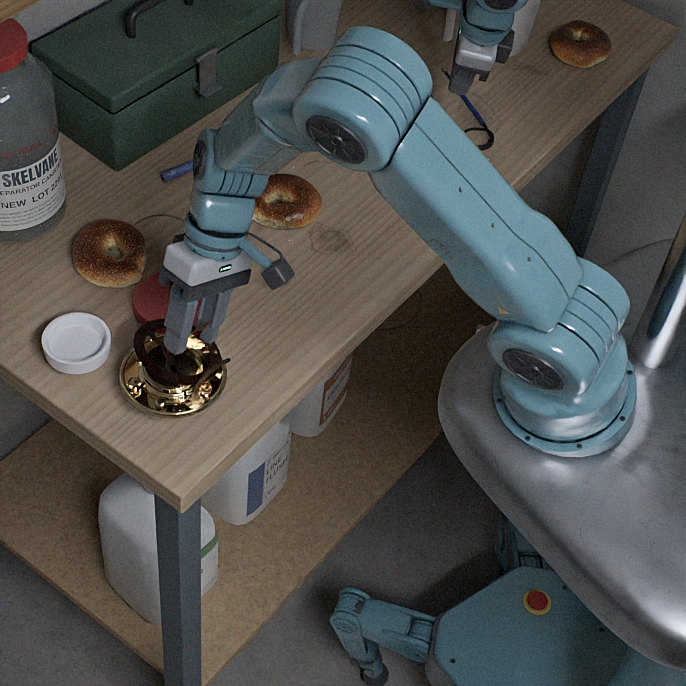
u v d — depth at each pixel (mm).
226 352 1489
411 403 2321
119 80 1597
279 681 2178
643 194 2290
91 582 2029
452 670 1931
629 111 2108
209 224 1282
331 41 1899
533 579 2047
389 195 1070
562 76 1891
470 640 1966
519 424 1305
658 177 2244
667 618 1201
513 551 2106
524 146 1778
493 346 1189
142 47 1645
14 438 2220
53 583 2030
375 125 981
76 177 1661
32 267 1551
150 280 1529
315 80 998
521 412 1270
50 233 1591
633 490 1282
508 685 1922
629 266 1497
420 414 2306
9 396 2131
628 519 1259
